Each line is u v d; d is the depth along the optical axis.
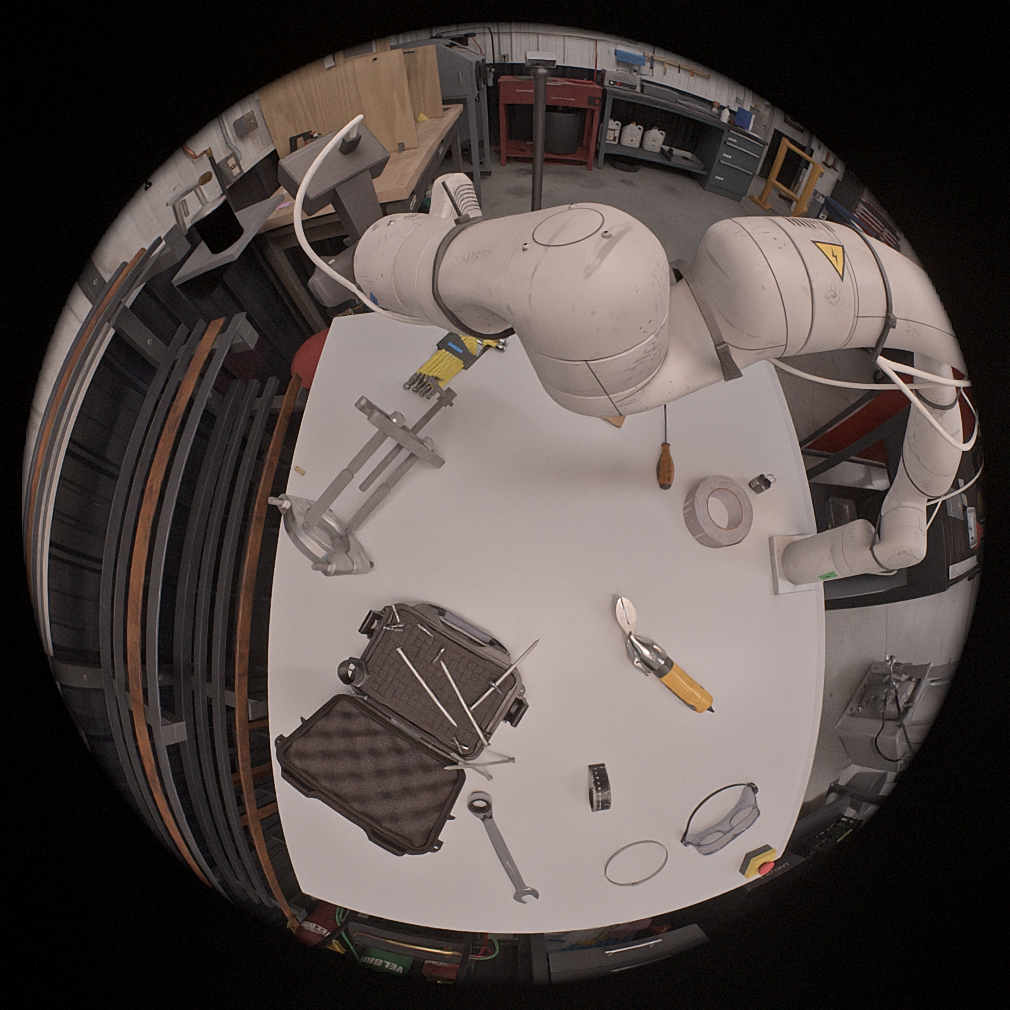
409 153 0.828
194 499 0.744
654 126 1.949
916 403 0.098
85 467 0.421
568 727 0.540
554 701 0.554
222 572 0.702
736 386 0.723
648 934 0.629
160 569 0.445
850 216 1.129
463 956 0.416
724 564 0.610
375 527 0.648
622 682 0.559
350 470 0.491
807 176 1.700
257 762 0.866
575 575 0.615
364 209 0.188
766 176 2.586
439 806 0.379
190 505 0.794
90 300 0.284
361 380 0.744
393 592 0.613
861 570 0.391
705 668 0.557
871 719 0.843
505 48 1.206
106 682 0.356
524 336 0.132
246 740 0.601
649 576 0.610
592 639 0.583
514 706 0.498
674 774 0.501
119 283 0.302
